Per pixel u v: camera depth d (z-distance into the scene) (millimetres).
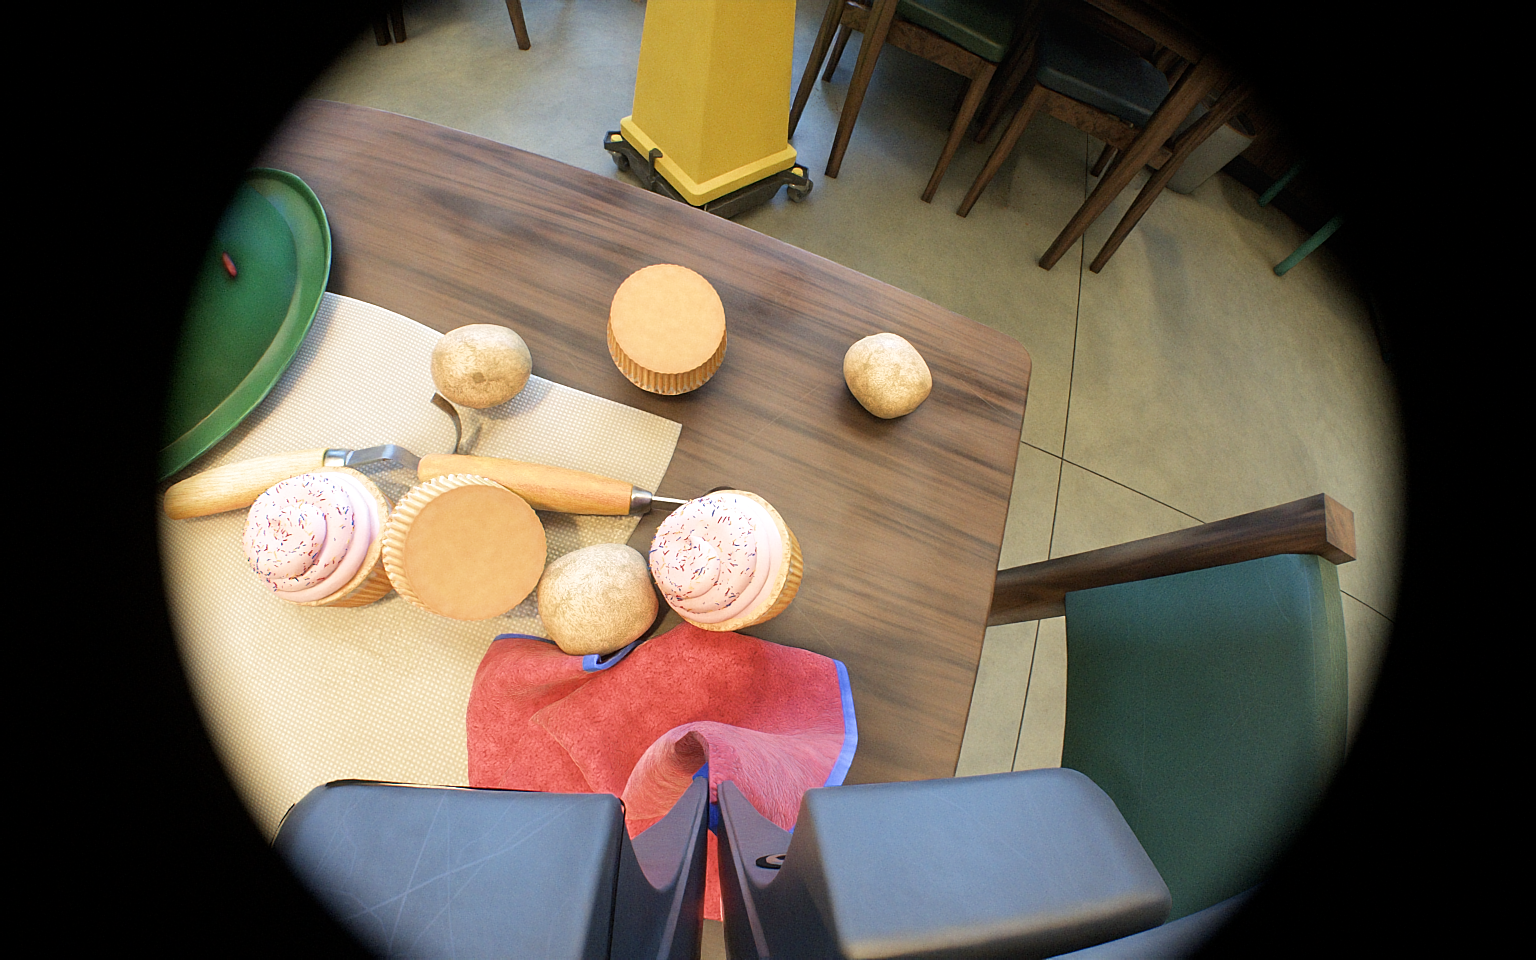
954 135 1296
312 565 189
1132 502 1261
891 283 1356
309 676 217
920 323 350
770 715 236
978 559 299
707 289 258
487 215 320
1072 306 1457
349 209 304
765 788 134
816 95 1586
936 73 1766
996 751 998
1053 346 1387
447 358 236
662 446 287
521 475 240
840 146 1363
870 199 1453
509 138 1310
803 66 1634
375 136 328
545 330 299
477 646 237
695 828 87
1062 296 1463
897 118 1617
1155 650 284
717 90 990
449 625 238
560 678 212
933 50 1142
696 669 239
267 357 256
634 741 225
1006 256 1476
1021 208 1569
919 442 318
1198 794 232
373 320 281
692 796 107
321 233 288
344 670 221
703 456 290
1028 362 356
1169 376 1441
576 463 275
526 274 310
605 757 212
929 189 1454
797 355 324
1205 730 242
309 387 262
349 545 199
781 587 219
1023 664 1069
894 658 271
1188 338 1519
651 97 1096
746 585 211
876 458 309
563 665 210
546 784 211
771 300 335
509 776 208
